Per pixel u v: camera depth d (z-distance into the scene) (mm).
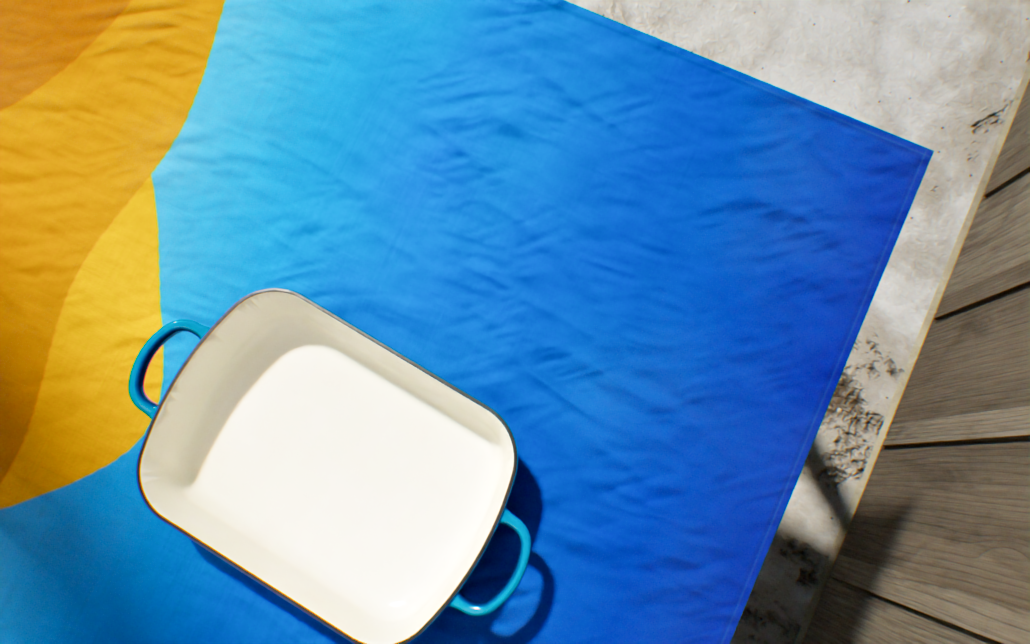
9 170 1024
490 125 1011
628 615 936
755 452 953
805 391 959
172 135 1023
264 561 913
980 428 1381
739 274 978
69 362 993
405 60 1025
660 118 1005
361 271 994
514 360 975
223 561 958
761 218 986
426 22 1030
